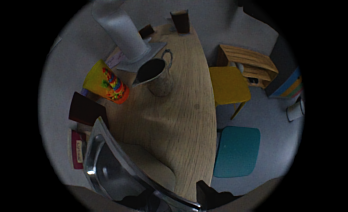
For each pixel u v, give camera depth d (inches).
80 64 10.80
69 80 8.57
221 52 25.32
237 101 15.52
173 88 7.54
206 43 27.00
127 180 5.00
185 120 6.23
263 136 20.95
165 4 12.53
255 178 13.66
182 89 7.26
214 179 22.22
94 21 7.81
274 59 12.99
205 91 6.64
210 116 5.83
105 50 17.95
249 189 11.83
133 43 8.36
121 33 6.27
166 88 6.69
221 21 15.13
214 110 5.90
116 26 5.10
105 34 15.12
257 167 16.20
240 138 12.59
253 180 13.69
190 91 7.00
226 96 16.67
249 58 19.03
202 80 7.09
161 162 5.45
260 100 27.08
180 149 5.53
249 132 12.23
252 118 26.35
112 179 4.01
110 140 2.78
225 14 11.54
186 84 7.35
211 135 5.32
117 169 5.25
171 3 12.11
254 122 25.35
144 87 8.55
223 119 30.94
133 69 9.92
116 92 7.13
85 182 6.74
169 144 5.86
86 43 9.98
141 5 11.88
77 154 5.85
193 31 11.57
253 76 23.40
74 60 8.44
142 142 6.43
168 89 7.00
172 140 5.92
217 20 15.37
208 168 4.45
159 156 5.67
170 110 6.84
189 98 6.79
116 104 8.95
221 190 18.40
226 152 12.58
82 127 7.42
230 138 13.37
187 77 7.61
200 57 8.24
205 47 29.12
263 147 18.92
